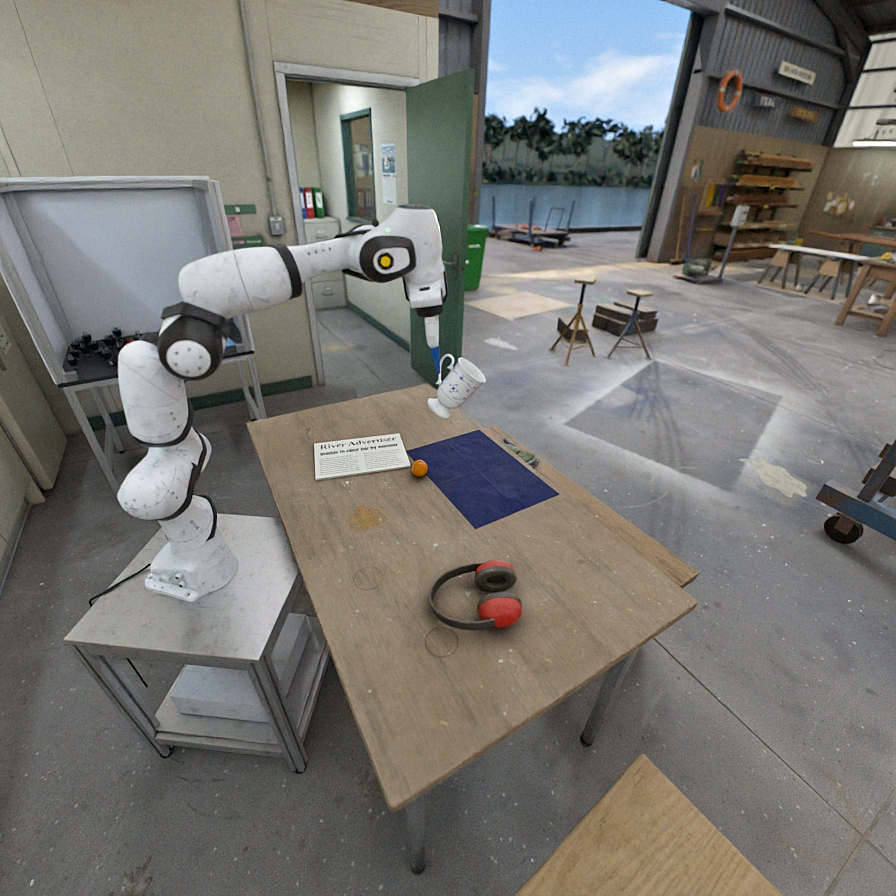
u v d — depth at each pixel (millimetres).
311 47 2486
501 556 1049
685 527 2222
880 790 1251
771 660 1608
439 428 1558
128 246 2235
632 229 14452
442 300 936
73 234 2094
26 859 1074
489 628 882
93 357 2138
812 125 9836
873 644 1667
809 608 1809
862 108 9559
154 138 2339
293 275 799
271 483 1265
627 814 851
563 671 808
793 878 1086
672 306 6048
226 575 1098
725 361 4273
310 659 1422
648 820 843
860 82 9562
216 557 1065
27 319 1714
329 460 1358
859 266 9892
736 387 3743
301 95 4740
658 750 1346
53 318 2138
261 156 2624
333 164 4750
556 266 8391
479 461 1387
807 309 6189
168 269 2377
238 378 3201
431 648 842
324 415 1618
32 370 2555
